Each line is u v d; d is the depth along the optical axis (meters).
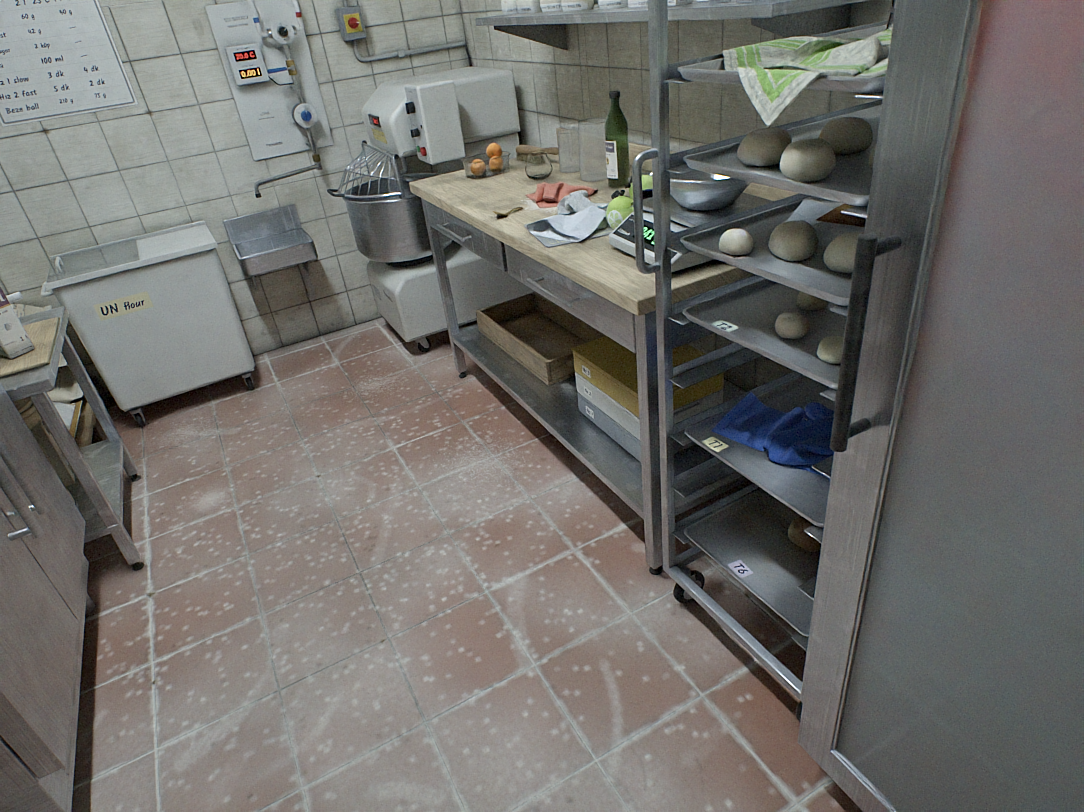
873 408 0.930
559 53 2.711
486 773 1.536
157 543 2.359
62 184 2.900
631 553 2.064
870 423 0.942
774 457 1.438
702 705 1.617
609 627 1.840
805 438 1.461
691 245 1.288
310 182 3.360
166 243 2.978
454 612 1.946
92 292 2.721
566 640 1.820
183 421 3.071
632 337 1.617
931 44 0.701
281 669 1.845
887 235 0.821
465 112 2.946
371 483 2.514
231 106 3.071
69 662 1.578
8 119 2.728
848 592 1.103
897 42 0.731
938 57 0.699
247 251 3.335
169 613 2.069
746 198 1.680
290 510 2.432
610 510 2.240
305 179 3.344
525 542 2.157
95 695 1.841
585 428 2.268
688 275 1.572
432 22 3.318
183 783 1.598
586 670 1.734
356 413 2.957
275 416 3.015
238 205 3.252
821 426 1.465
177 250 2.864
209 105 3.030
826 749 1.315
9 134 2.751
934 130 0.728
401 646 1.865
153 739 1.707
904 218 0.794
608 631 1.829
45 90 2.745
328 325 3.705
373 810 1.495
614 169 2.232
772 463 1.447
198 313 2.954
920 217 0.776
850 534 1.053
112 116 2.884
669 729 1.576
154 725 1.742
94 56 2.772
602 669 1.732
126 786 1.608
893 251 0.821
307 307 3.610
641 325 1.563
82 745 1.715
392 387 3.120
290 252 3.156
